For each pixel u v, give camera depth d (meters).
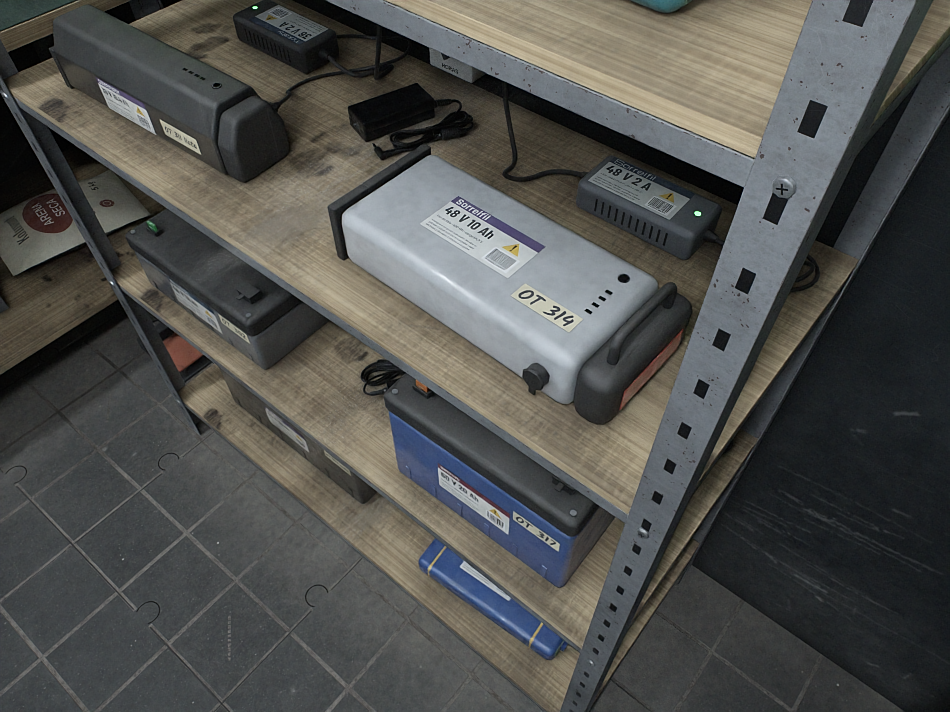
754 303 0.409
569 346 0.665
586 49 0.399
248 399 1.547
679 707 1.388
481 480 0.921
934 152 0.743
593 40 0.404
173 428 1.770
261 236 0.866
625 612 0.783
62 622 1.487
